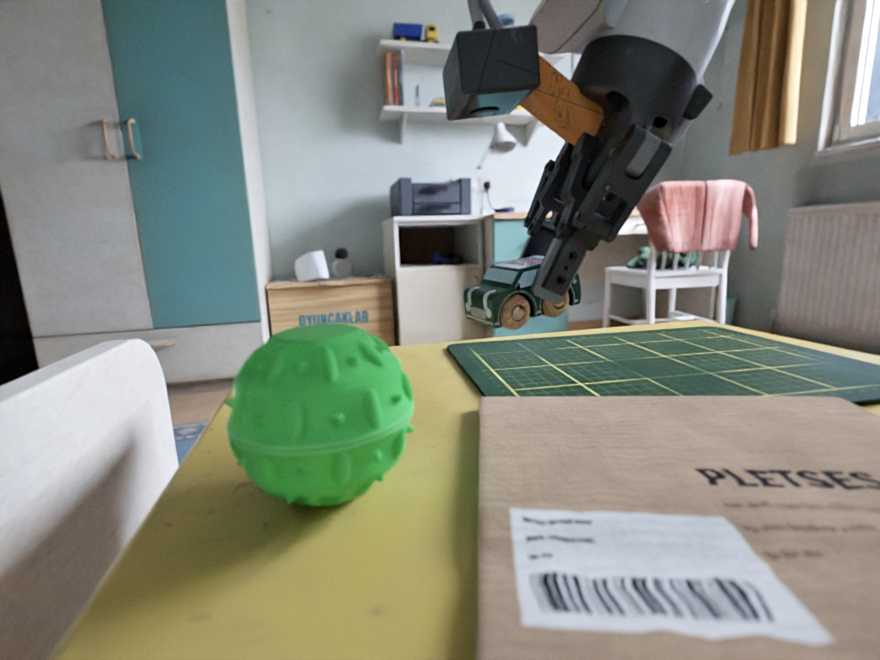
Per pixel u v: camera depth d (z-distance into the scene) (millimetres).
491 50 248
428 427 257
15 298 2087
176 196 1801
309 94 2361
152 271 1829
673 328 484
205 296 1892
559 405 264
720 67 2613
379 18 2373
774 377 313
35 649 244
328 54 2348
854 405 250
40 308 1761
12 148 1650
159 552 159
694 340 427
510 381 324
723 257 2020
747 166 2495
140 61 1693
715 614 118
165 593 140
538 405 265
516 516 161
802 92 2183
